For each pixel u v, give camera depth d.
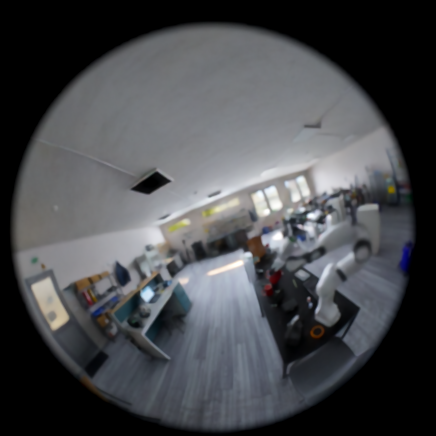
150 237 5.122
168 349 1.120
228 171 2.574
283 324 0.572
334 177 3.394
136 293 1.683
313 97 0.390
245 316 1.530
